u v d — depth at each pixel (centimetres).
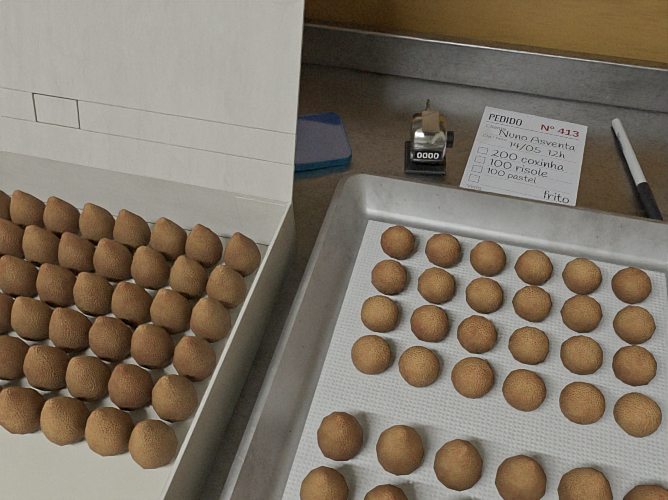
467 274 50.1
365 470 40.0
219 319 44.5
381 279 47.1
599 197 55.9
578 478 36.2
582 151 59.8
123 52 45.5
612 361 44.8
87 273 45.7
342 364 45.0
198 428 36.5
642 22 60.5
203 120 46.3
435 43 64.1
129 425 40.1
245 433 38.7
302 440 41.3
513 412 42.4
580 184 57.0
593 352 42.3
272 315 48.3
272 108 44.6
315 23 66.4
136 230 50.2
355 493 39.1
